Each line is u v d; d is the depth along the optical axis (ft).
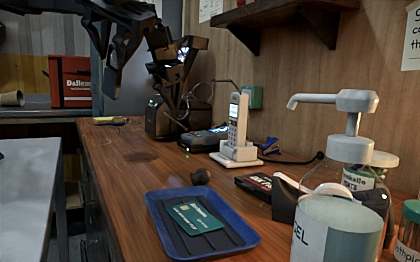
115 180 1.774
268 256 1.071
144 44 4.430
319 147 2.338
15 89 6.338
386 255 1.108
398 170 1.789
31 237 1.248
